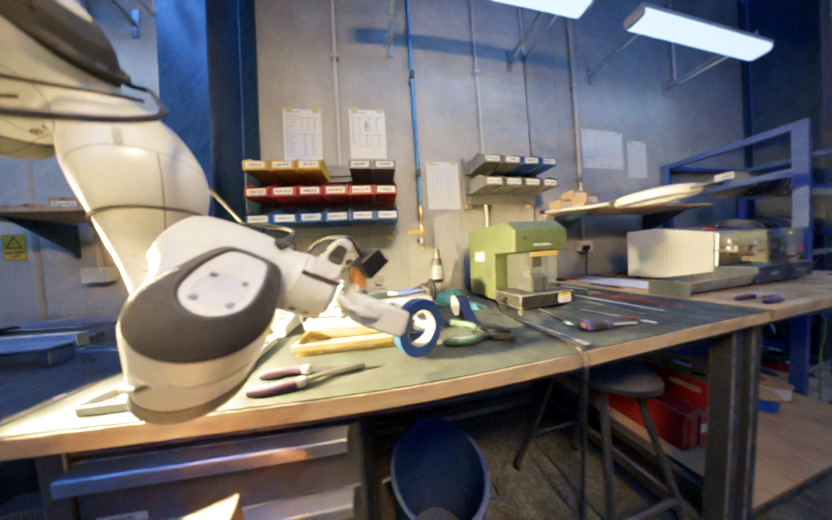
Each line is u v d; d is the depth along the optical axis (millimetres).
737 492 483
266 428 276
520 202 1076
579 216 1011
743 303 477
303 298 214
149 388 114
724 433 461
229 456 246
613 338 360
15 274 740
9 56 146
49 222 698
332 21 909
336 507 270
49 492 229
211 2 695
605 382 516
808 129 807
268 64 889
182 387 122
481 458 516
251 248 187
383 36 974
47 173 754
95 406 231
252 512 265
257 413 243
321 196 766
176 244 150
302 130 920
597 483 708
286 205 864
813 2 1190
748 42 946
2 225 730
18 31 143
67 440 208
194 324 109
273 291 164
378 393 268
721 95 1412
